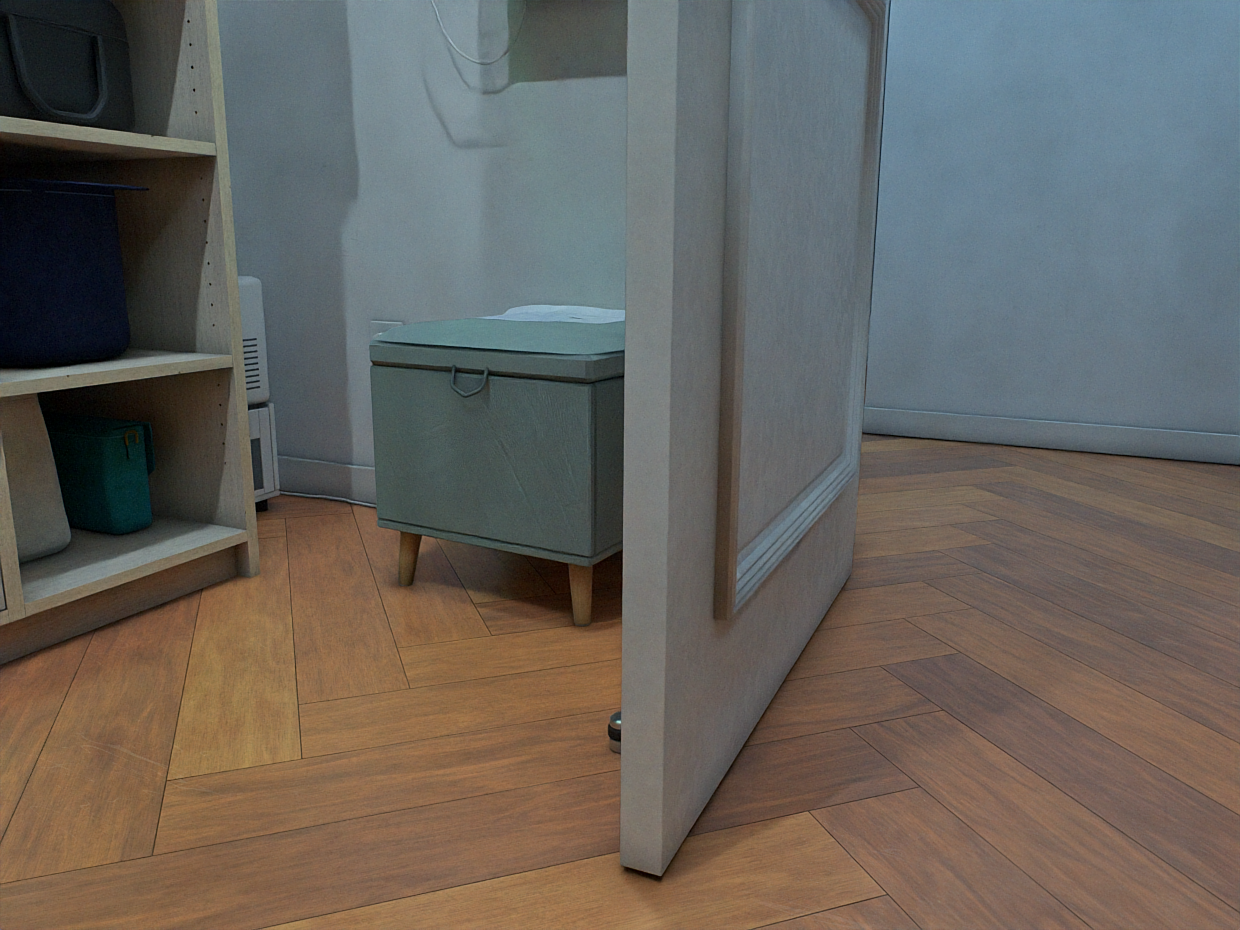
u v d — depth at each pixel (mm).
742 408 864
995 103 2602
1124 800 970
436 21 1780
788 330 1049
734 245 827
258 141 2011
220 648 1315
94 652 1299
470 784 988
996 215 2654
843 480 1387
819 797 970
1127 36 2446
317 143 1948
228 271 1492
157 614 1434
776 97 919
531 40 1707
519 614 1447
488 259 1831
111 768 1011
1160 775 1017
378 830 908
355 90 1885
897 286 2802
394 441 1487
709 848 886
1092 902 817
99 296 1390
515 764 1027
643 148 712
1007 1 2544
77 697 1169
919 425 2840
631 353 748
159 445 1628
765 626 1097
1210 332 2494
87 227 1368
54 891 818
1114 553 1770
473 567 1659
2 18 1223
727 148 811
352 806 947
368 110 1881
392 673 1243
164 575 1476
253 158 2026
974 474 2390
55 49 1293
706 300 798
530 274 1799
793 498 1153
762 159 896
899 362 2841
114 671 1241
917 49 2658
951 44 2620
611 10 1635
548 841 894
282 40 1936
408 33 1810
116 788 974
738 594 922
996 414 2754
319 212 1980
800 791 980
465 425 1413
